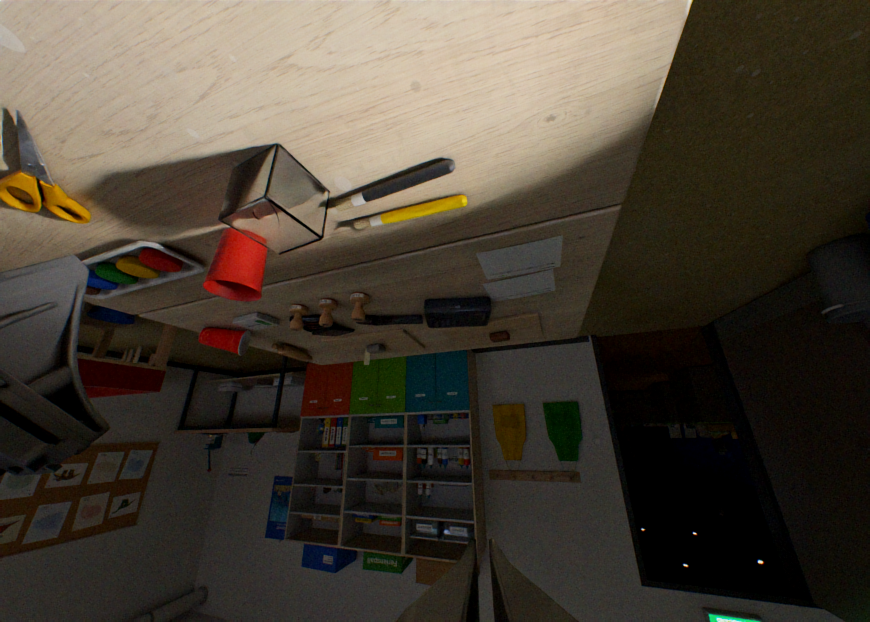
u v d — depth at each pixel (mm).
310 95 269
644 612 2266
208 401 4089
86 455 2943
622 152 333
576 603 2414
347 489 3010
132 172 345
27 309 169
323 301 678
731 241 1505
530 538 2658
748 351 2298
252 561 3505
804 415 1911
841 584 1782
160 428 3543
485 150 327
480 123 298
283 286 624
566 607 2427
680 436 6409
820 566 1897
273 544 3483
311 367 3602
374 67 250
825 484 1821
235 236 434
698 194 1190
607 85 267
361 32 227
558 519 2633
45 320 175
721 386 2691
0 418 138
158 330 2619
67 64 243
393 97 273
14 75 250
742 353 2357
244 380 3953
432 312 687
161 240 467
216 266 413
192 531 3716
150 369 1704
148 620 3057
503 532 2742
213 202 392
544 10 218
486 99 276
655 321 2664
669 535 9909
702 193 1185
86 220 403
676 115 882
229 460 4107
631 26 227
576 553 2515
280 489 3677
